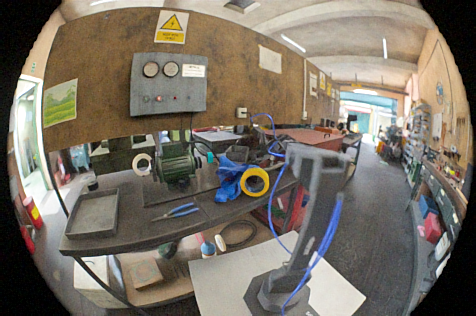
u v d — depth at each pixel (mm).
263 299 255
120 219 345
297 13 1997
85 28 247
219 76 935
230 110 1063
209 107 957
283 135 516
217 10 2252
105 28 358
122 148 755
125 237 286
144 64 551
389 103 5306
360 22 1520
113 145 709
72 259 369
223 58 909
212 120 997
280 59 1235
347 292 235
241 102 1102
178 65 664
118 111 608
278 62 1229
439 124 694
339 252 902
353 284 545
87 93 447
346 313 155
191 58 692
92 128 522
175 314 439
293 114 1552
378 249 755
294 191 786
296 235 560
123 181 581
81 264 163
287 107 1459
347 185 2079
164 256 695
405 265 375
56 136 342
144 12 470
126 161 796
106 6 831
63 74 274
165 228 362
